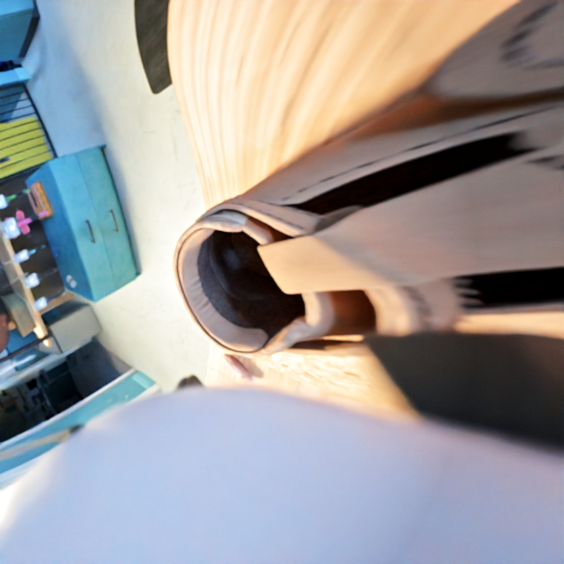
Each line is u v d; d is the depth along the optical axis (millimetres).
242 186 92
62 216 1238
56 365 4817
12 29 923
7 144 1595
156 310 1412
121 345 2147
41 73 1213
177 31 87
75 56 886
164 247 1115
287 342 59
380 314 53
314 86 68
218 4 77
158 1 532
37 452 1688
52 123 1479
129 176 1110
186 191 813
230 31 76
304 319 58
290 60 69
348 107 66
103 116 1021
